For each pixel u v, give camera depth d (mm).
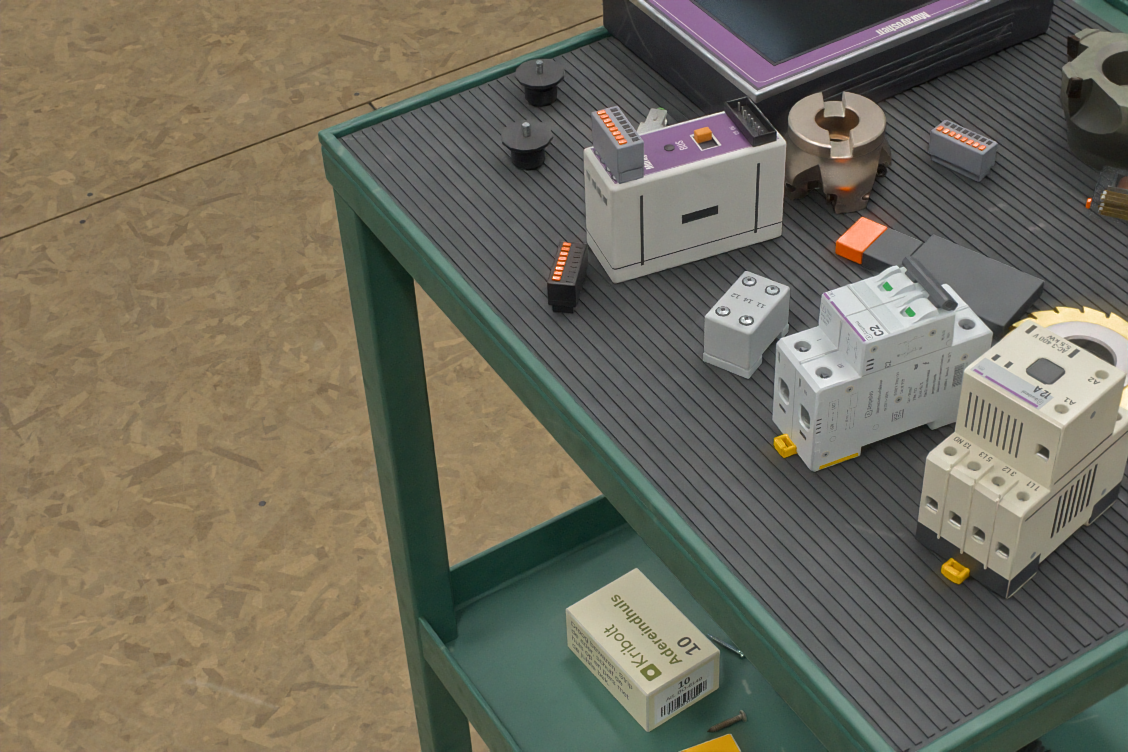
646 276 887
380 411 1092
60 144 2497
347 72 2597
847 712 692
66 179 2439
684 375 835
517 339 852
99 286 2274
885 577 743
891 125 967
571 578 1287
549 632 1253
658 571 1288
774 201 885
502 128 981
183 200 2395
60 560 1946
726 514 771
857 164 899
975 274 864
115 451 2062
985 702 697
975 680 704
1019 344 715
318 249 2310
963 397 714
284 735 1770
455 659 1239
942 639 720
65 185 2429
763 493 780
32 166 2463
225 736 1771
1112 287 866
